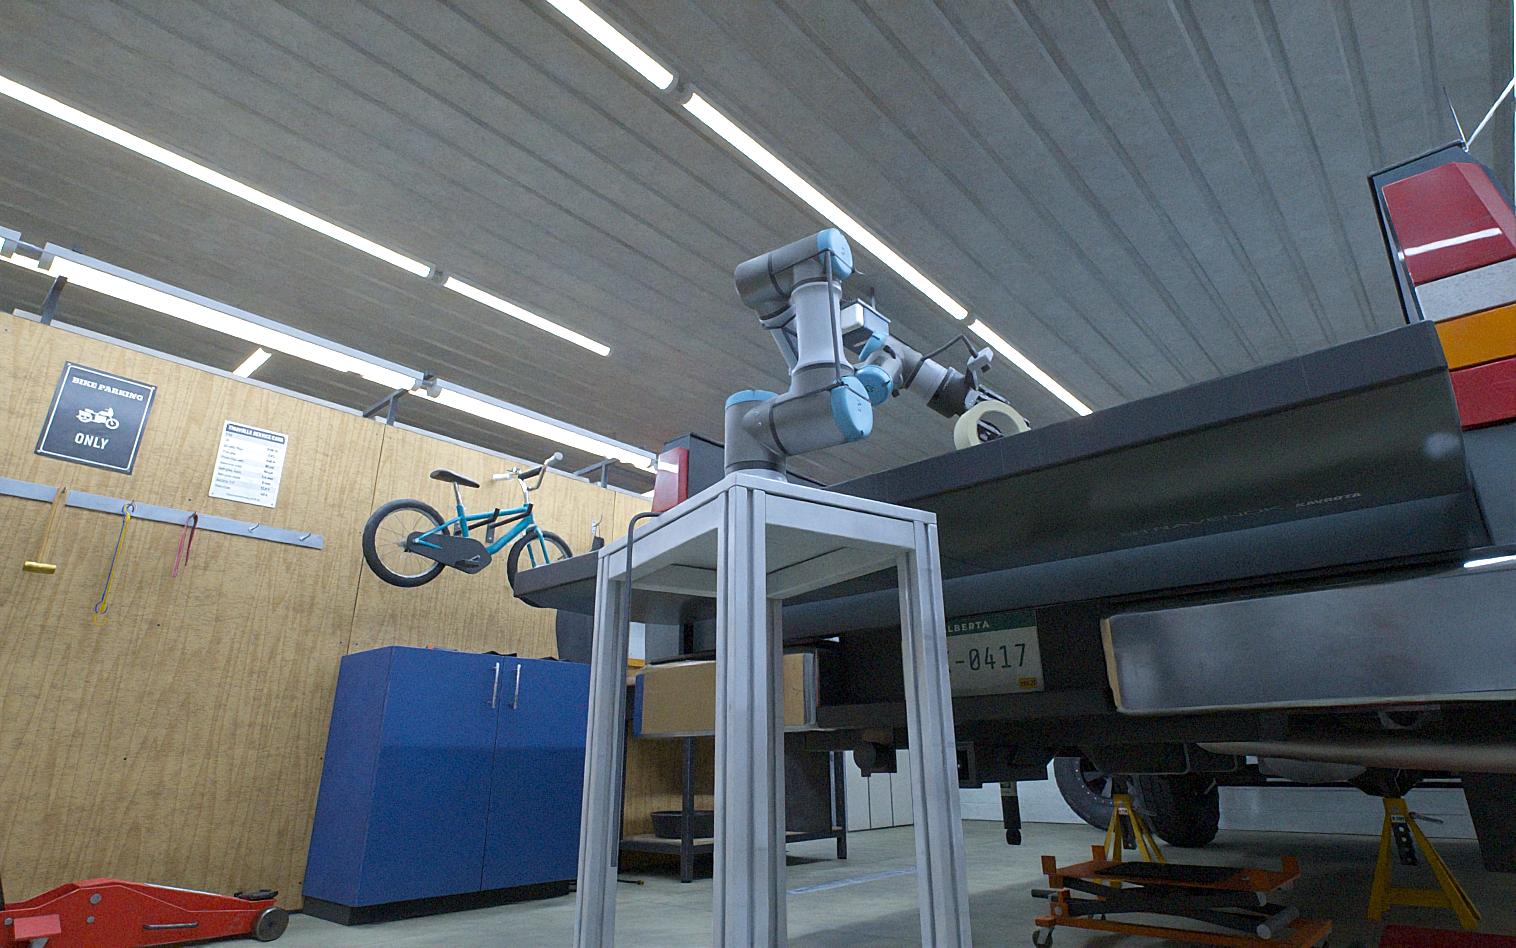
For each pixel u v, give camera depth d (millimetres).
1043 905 2863
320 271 4675
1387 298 5063
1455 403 840
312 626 3106
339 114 3577
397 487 3489
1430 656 1060
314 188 4006
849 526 974
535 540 3640
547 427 3802
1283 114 3608
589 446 3994
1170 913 2179
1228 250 4568
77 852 2462
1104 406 6606
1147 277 4840
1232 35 3211
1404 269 1284
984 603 1651
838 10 3087
